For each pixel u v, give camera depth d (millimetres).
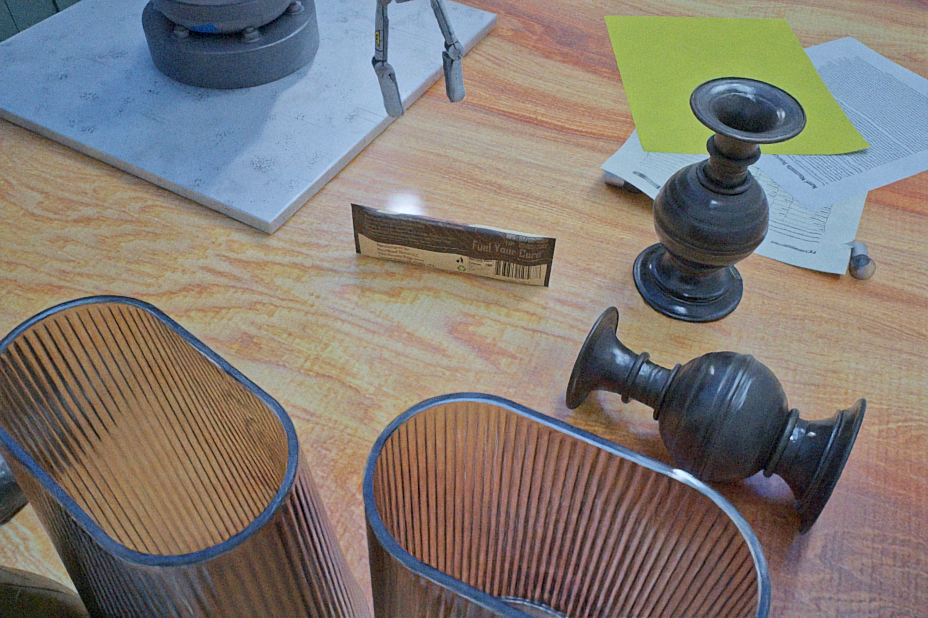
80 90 865
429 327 668
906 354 663
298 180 770
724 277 697
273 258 719
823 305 699
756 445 510
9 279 691
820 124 890
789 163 840
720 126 558
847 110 913
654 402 560
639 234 757
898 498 569
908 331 681
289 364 636
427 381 629
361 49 943
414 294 694
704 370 530
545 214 773
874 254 747
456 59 565
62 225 741
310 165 786
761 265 732
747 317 687
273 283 698
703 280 681
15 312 665
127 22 970
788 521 554
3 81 873
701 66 969
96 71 892
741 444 508
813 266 726
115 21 971
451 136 857
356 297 689
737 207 609
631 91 928
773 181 819
